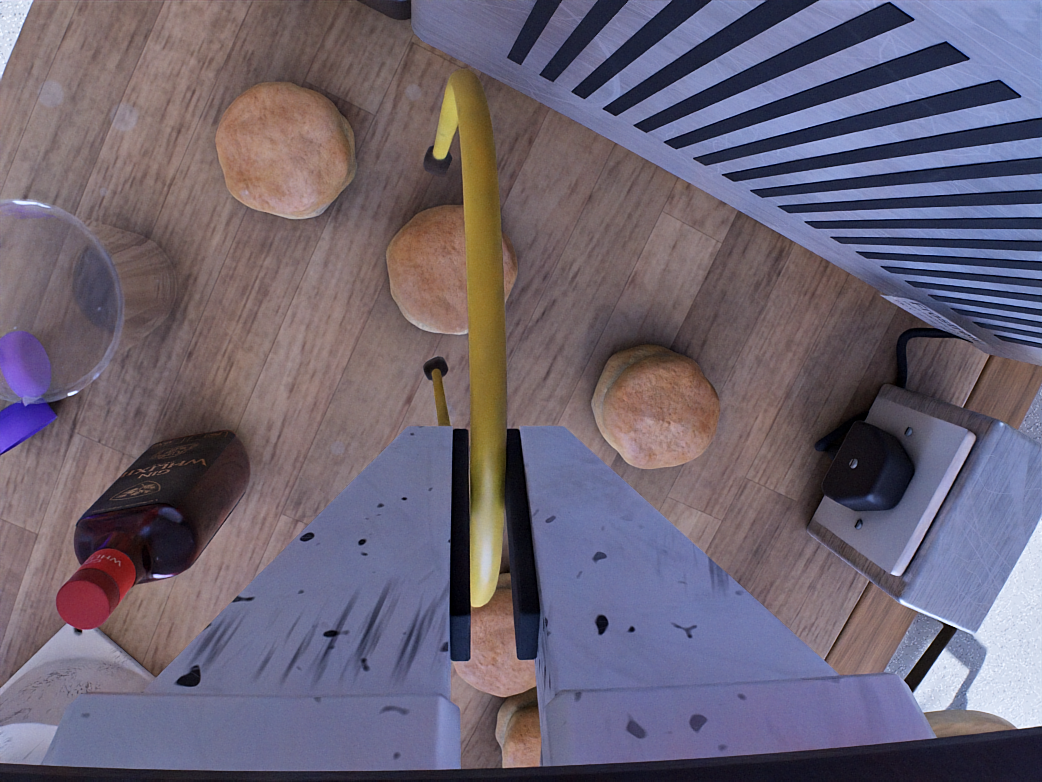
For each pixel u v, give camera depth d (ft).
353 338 1.440
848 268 1.381
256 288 1.397
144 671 1.494
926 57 0.552
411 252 1.277
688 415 1.394
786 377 1.577
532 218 1.444
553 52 0.984
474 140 0.303
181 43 1.298
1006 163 0.652
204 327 1.397
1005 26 0.466
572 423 1.531
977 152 0.666
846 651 1.731
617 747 0.180
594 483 0.292
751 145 0.968
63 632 1.450
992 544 1.307
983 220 0.813
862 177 0.880
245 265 1.387
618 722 0.186
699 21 0.691
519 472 0.302
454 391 1.486
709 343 1.540
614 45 0.856
